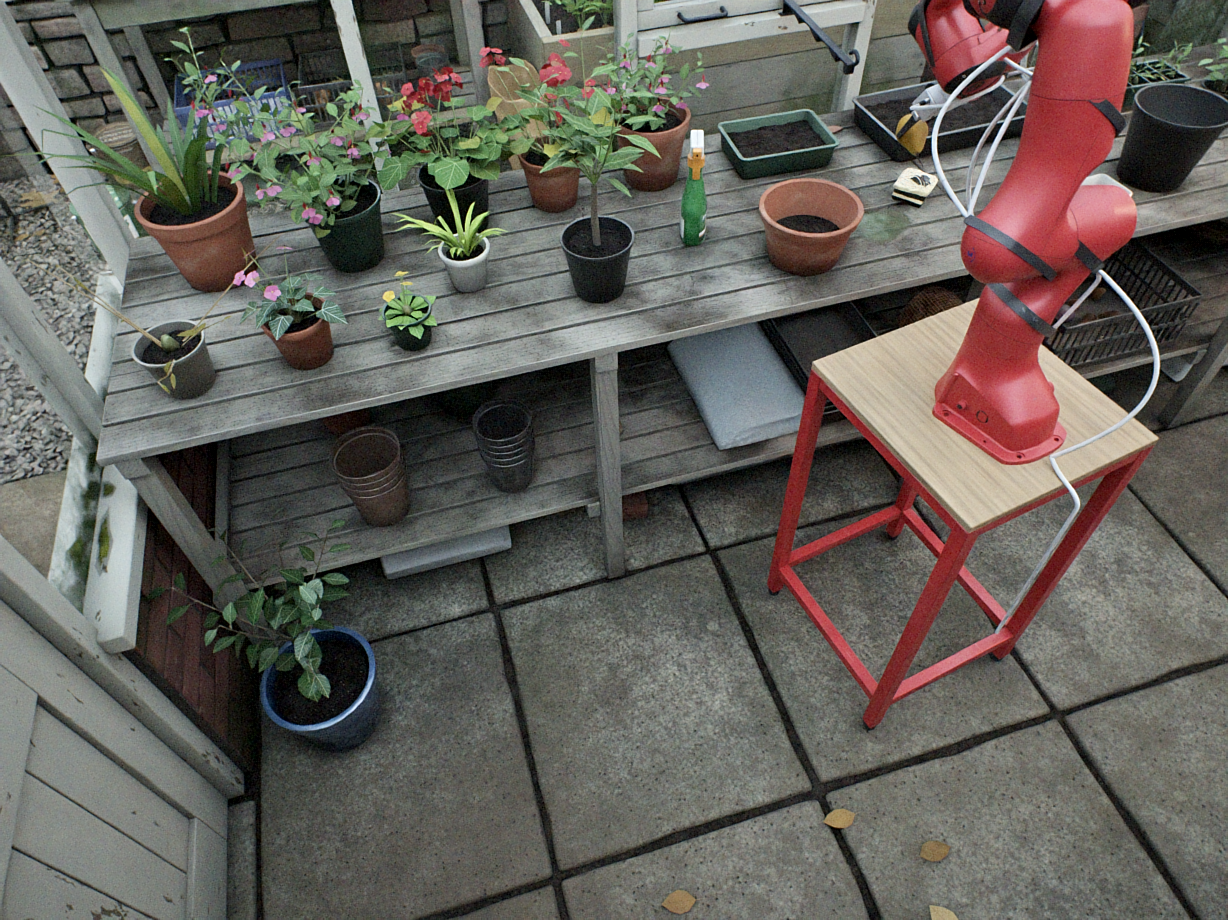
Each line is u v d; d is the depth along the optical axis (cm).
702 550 219.2
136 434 141.3
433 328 157.1
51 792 118.7
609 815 175.4
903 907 162.6
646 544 220.4
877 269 164.9
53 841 116.4
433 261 170.9
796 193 167.1
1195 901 161.8
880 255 167.9
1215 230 239.1
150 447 139.3
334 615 208.9
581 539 222.0
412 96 159.1
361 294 164.4
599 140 171.4
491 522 189.0
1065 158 107.4
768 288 162.0
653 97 165.8
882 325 229.2
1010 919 160.7
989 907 162.2
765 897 164.5
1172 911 160.9
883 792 176.9
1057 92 104.1
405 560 207.3
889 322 229.9
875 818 173.5
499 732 187.8
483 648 201.7
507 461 183.5
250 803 179.3
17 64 153.4
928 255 167.4
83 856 122.7
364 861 170.9
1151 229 172.1
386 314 149.5
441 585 213.7
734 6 185.6
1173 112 180.0
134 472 142.5
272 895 167.4
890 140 189.3
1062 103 104.3
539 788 180.7
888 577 211.5
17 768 110.5
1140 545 215.6
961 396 137.6
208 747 167.1
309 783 181.7
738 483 232.7
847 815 173.7
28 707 116.1
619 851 171.1
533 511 190.7
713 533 221.9
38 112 160.0
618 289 159.3
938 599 142.7
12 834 106.3
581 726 188.3
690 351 224.5
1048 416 132.3
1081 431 138.2
